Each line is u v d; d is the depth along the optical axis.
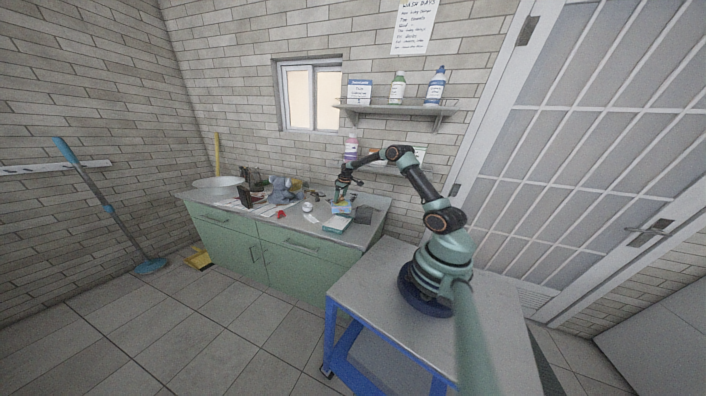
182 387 0.718
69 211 0.944
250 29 0.903
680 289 0.759
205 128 1.347
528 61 0.625
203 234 1.110
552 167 0.740
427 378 0.612
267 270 1.023
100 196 0.958
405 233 1.132
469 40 0.647
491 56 0.646
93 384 0.708
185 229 1.483
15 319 0.890
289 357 0.837
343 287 0.476
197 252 1.461
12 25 0.703
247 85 1.054
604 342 0.942
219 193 0.977
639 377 0.792
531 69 0.638
